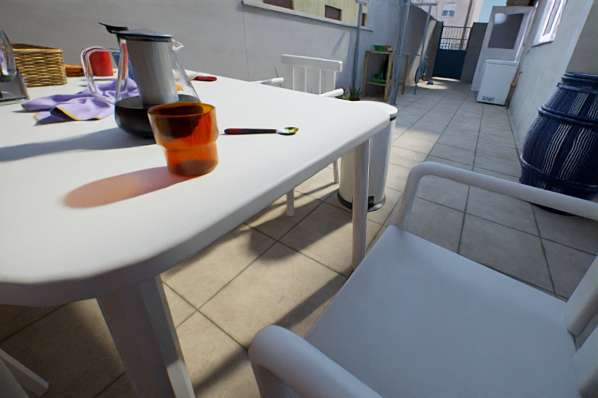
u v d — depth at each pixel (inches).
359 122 26.69
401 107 164.84
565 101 57.20
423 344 17.45
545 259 48.75
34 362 28.04
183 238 10.10
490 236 53.70
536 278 44.33
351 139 22.11
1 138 16.66
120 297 11.09
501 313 20.02
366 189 36.32
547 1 154.90
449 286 21.95
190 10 69.84
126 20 58.49
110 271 8.60
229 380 27.93
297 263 43.27
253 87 40.21
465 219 58.54
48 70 30.03
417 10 250.05
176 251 9.95
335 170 67.17
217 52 79.71
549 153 59.17
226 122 23.28
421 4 192.19
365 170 34.73
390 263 23.78
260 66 96.08
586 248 52.59
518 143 114.19
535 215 62.30
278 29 99.29
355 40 155.58
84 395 25.88
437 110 165.03
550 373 16.43
